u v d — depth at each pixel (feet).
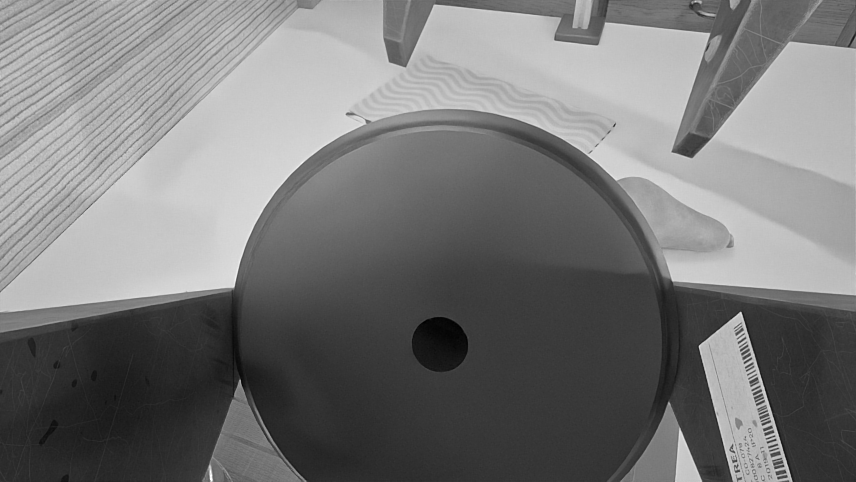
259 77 2.491
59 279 1.765
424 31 2.663
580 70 2.346
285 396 0.341
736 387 0.261
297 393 0.340
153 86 2.142
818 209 1.734
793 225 1.699
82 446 0.209
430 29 2.672
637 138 2.024
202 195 1.985
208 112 2.334
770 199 1.777
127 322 0.241
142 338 0.252
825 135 1.962
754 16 0.364
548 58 2.426
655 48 2.418
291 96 2.370
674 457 1.266
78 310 0.241
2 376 0.172
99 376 0.220
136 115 2.096
